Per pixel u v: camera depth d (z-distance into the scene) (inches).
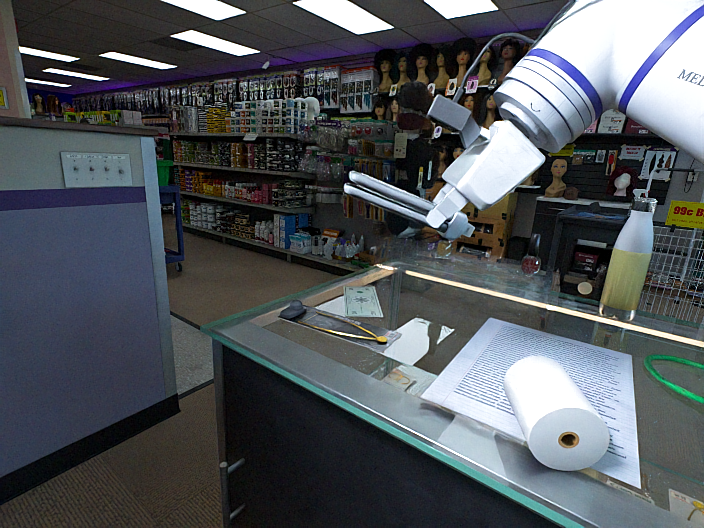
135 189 55.51
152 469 56.55
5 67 153.56
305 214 173.46
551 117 14.24
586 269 164.60
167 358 65.14
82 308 53.10
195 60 263.58
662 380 19.39
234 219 191.85
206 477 55.65
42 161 46.29
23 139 44.48
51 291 49.73
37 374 50.39
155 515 49.51
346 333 23.11
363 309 26.92
